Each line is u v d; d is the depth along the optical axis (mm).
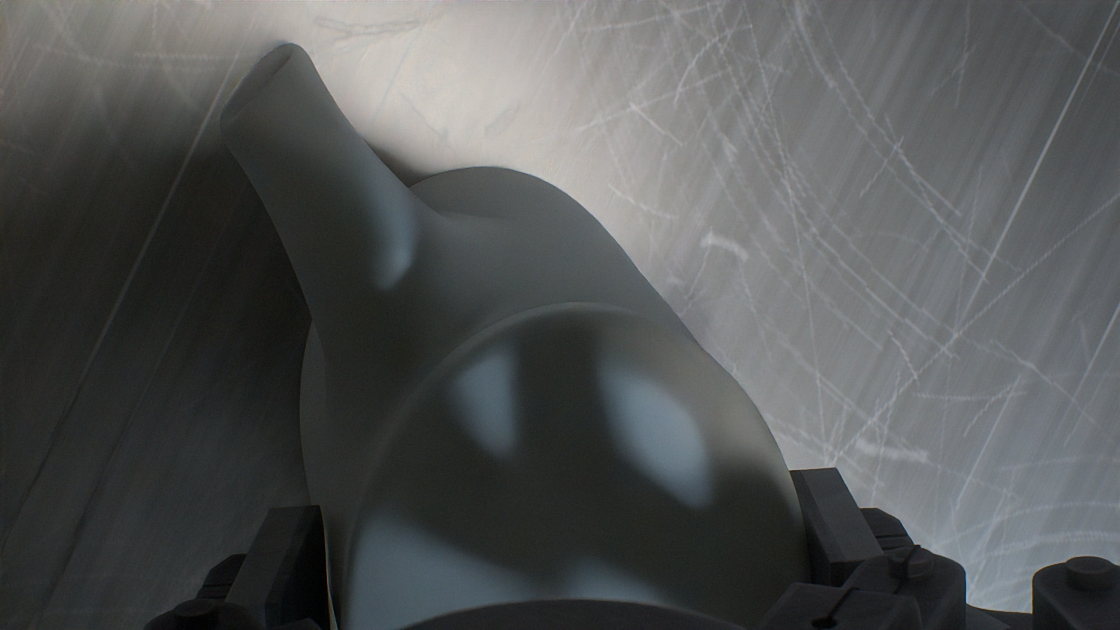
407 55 318
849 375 338
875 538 195
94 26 309
